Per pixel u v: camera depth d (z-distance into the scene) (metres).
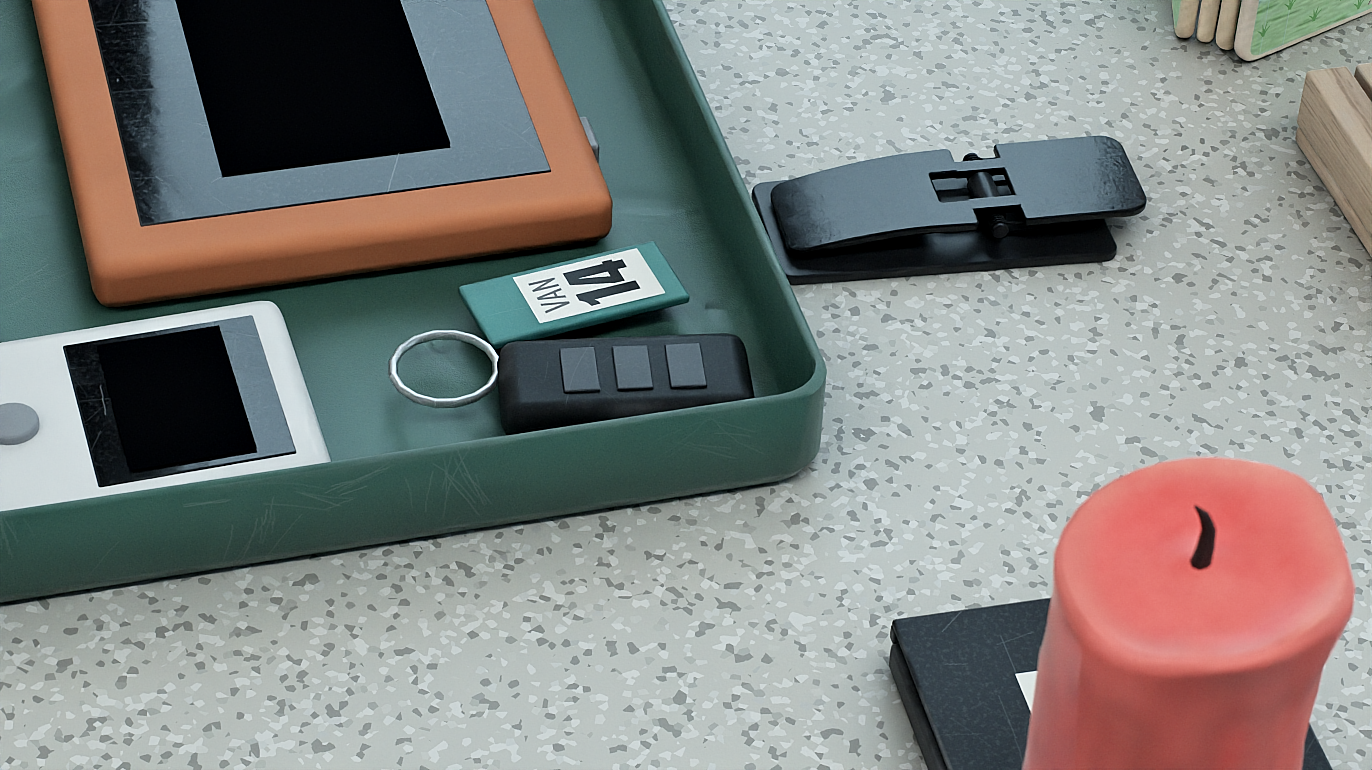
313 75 0.903
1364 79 0.917
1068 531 0.369
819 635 0.783
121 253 0.846
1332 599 0.358
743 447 0.806
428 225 0.862
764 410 0.800
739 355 0.831
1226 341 0.868
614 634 0.781
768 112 0.934
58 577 0.776
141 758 0.747
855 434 0.836
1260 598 0.362
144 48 0.911
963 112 0.937
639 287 0.856
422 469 0.783
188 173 0.871
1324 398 0.853
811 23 0.966
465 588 0.790
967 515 0.815
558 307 0.849
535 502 0.800
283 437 0.797
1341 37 0.971
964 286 0.880
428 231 0.862
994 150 0.906
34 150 0.903
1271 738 0.365
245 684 0.765
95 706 0.758
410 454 0.780
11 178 0.894
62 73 0.902
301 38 0.916
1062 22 0.971
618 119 0.924
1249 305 0.879
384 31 0.920
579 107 0.927
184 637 0.775
